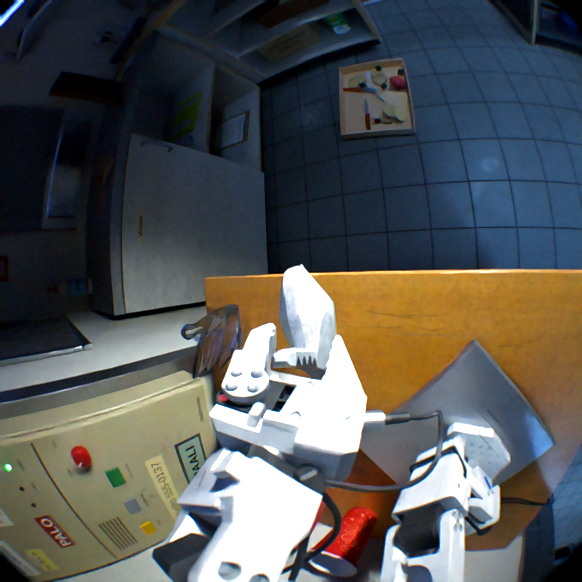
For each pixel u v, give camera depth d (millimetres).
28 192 623
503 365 176
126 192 701
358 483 273
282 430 92
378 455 239
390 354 247
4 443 98
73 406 221
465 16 525
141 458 250
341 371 133
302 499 62
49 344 384
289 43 988
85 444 191
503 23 391
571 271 128
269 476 64
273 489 61
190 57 870
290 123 1285
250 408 106
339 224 1190
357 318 266
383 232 1072
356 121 1066
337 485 75
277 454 87
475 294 193
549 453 122
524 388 159
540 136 550
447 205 892
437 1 574
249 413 99
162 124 1203
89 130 831
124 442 236
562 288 135
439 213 917
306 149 1247
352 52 995
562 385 129
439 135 855
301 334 174
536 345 154
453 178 857
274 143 1361
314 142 1216
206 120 992
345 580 177
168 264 858
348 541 201
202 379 425
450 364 203
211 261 1024
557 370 135
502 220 754
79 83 510
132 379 313
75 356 354
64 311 848
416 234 987
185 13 659
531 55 389
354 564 164
